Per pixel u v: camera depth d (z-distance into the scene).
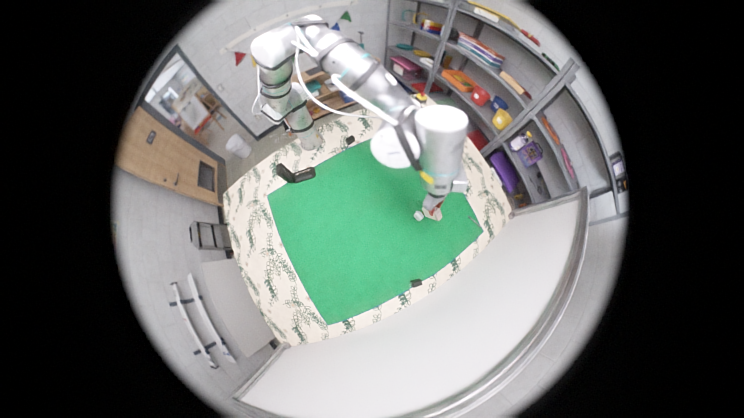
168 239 0.462
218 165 1.493
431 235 0.721
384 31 0.977
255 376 0.198
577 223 0.155
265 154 1.731
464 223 0.732
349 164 0.809
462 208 0.751
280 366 0.341
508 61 0.417
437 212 0.469
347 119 0.888
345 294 0.658
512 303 0.239
